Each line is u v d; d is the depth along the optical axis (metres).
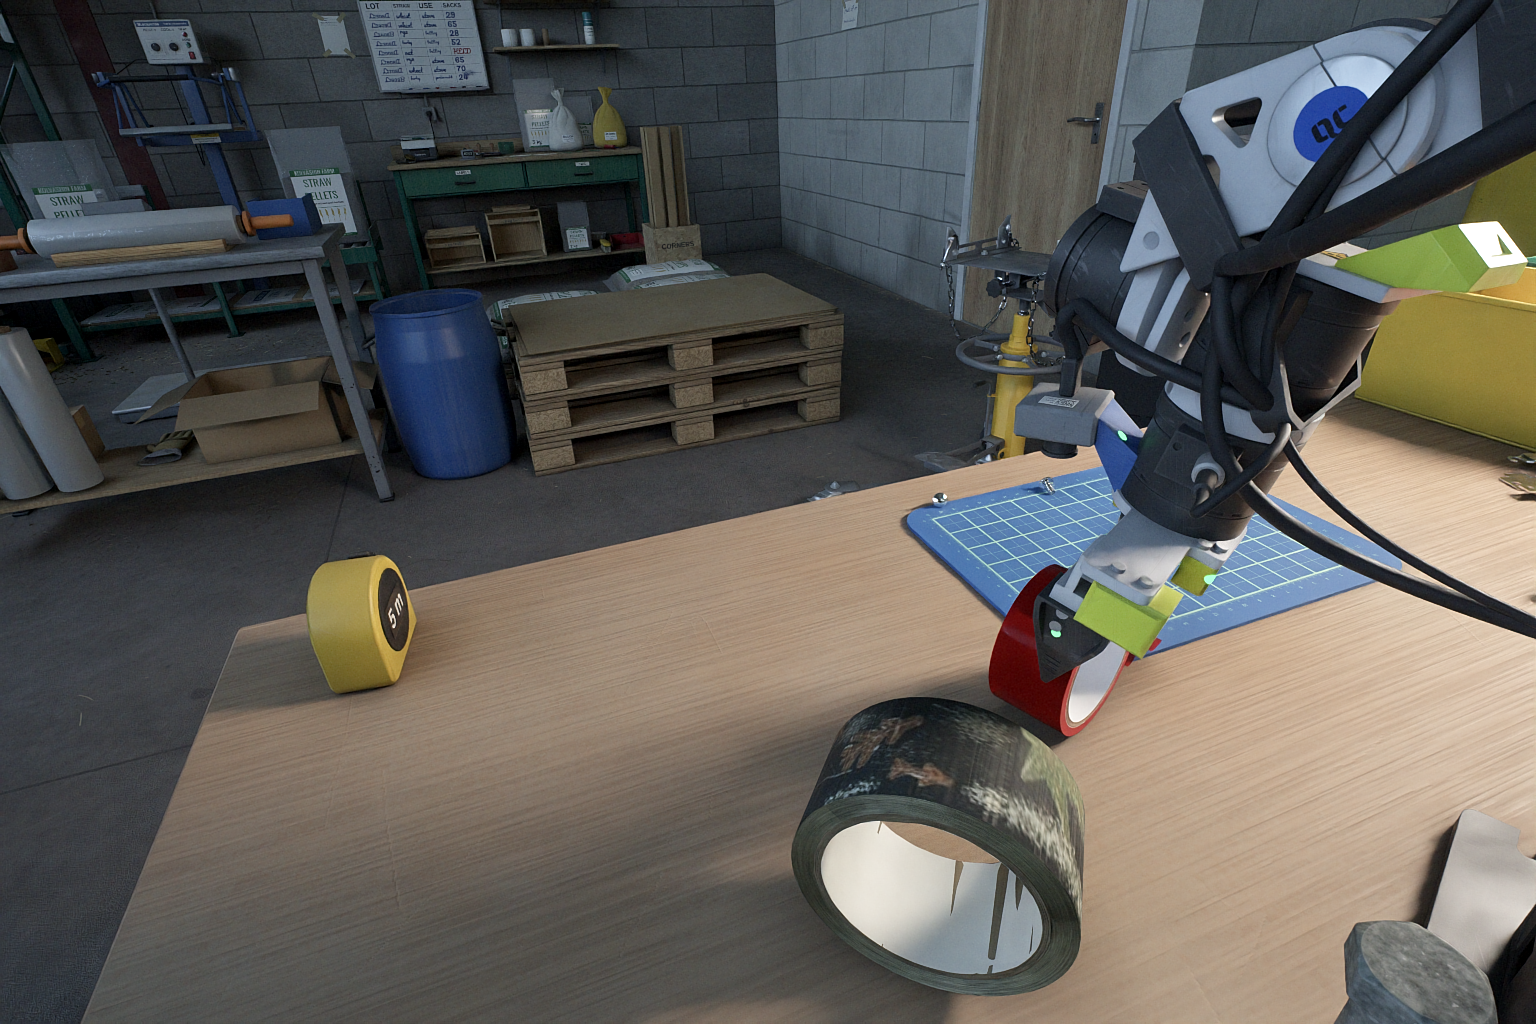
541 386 2.542
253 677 0.486
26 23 4.340
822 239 5.727
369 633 0.449
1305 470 0.276
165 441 2.568
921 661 0.472
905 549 0.587
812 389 2.932
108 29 4.469
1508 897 0.313
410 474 2.760
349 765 0.417
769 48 5.786
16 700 1.757
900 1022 0.290
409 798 0.395
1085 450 0.730
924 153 4.249
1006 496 0.649
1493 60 0.196
